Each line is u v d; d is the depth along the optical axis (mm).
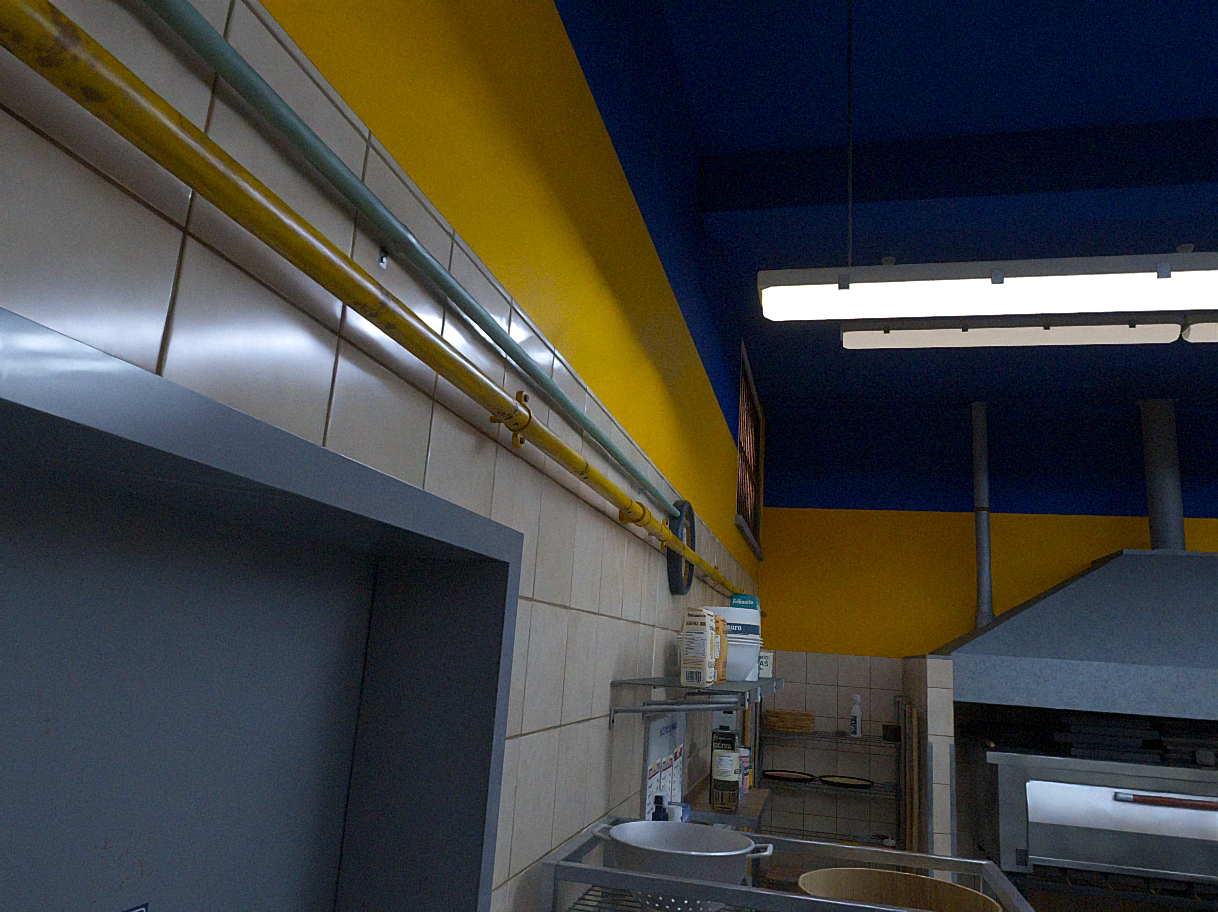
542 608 1335
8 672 677
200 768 888
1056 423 5465
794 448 5844
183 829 865
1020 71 2410
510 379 1190
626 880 1216
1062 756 4159
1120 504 5263
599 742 1683
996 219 2788
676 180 2484
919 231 3336
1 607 670
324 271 662
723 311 3625
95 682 759
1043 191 2617
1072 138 2633
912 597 5434
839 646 5473
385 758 1161
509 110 1187
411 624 1198
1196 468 5204
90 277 510
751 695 1846
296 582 1048
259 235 602
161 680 835
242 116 641
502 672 1161
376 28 836
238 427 635
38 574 702
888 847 4825
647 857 1309
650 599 2157
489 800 1120
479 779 1123
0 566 669
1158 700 3998
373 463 833
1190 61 2320
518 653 1233
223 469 619
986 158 2686
